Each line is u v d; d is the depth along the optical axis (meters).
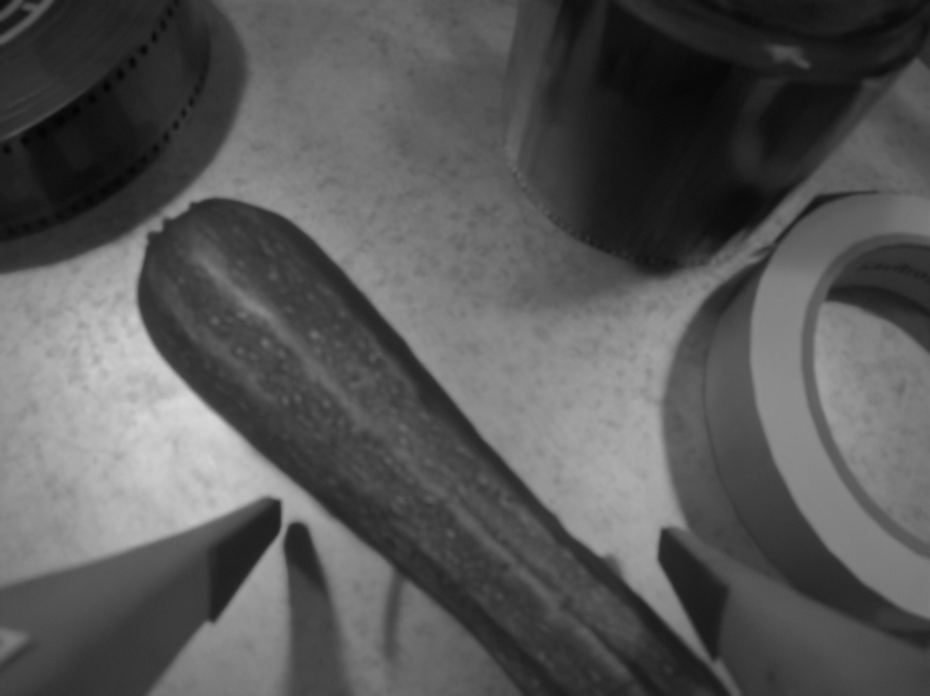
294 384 0.115
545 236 0.173
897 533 0.125
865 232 0.153
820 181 0.189
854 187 0.190
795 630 0.076
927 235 0.155
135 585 0.077
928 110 0.208
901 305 0.176
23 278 0.157
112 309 0.156
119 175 0.164
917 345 0.171
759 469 0.135
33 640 0.058
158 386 0.150
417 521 0.110
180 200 0.169
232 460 0.145
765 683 0.078
